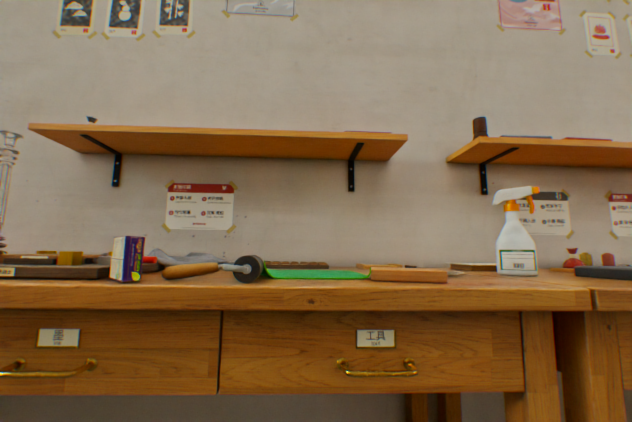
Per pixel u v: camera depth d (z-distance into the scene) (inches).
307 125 42.10
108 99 41.35
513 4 46.42
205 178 40.40
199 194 40.03
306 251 39.62
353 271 28.29
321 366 16.97
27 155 39.77
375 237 40.30
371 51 44.17
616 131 44.16
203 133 33.05
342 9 44.94
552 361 17.50
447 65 44.41
